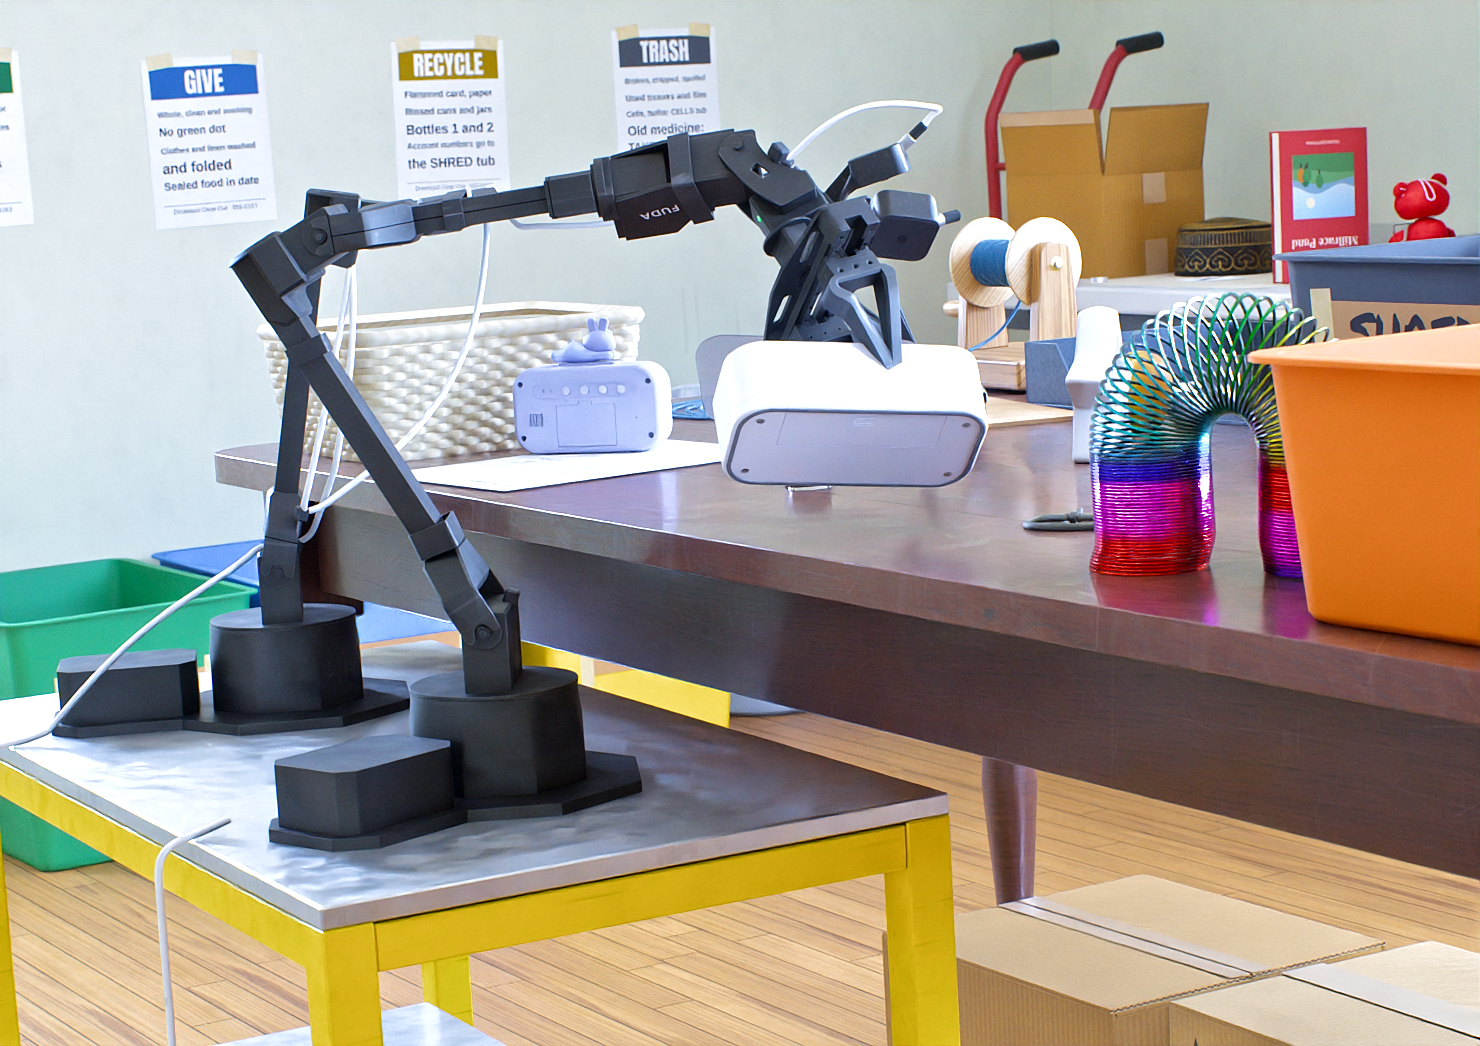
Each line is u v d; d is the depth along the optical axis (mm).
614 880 2085
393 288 5379
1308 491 1688
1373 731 1714
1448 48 5152
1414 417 1610
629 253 5614
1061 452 2580
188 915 4259
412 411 2787
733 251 5727
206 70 5165
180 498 5211
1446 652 1602
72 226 5072
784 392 2094
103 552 5149
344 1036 1996
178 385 5191
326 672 2612
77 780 2418
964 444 2145
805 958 3873
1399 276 2520
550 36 5492
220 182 5196
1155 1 5776
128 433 5153
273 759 2457
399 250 5378
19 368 5047
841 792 2227
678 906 2110
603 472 2604
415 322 3035
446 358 2793
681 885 2110
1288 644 1668
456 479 2613
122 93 5095
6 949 2774
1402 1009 2654
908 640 2096
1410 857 1700
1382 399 1627
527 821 2191
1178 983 2842
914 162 5918
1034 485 2374
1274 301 4639
